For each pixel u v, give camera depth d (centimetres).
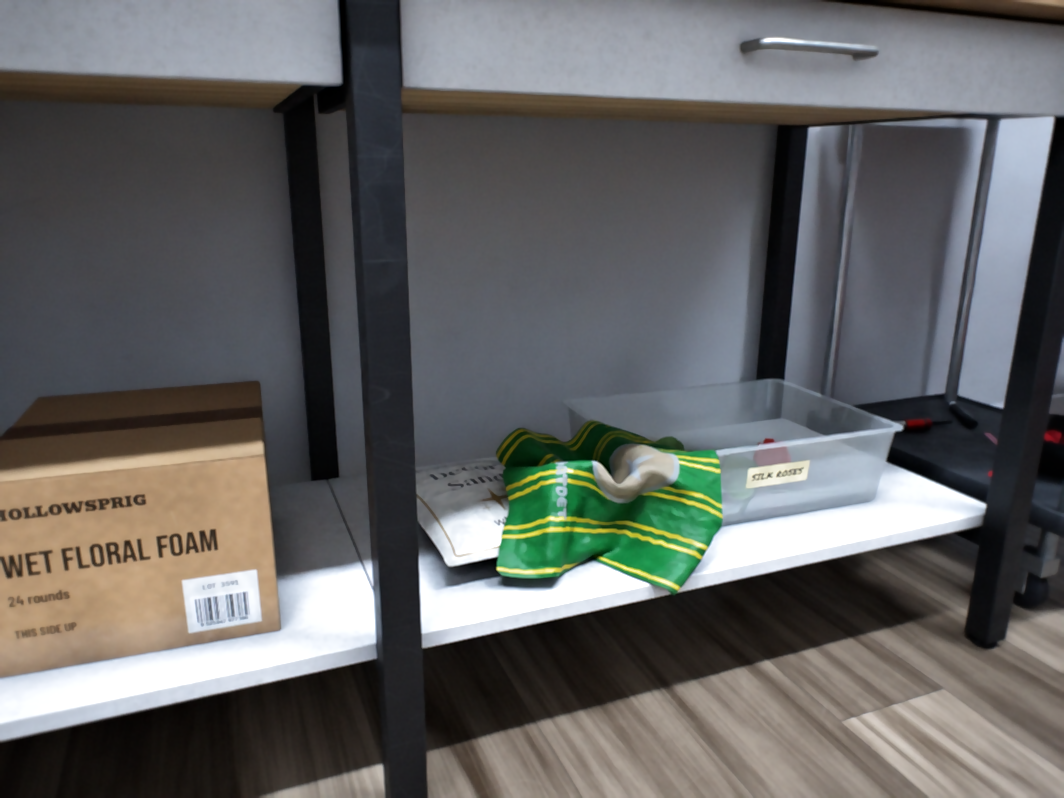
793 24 78.9
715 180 145.8
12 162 104.9
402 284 69.2
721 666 112.0
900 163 161.0
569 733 98.5
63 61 57.2
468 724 100.0
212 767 92.6
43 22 56.2
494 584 94.0
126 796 88.3
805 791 89.5
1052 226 100.1
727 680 108.9
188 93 84.5
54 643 76.9
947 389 174.6
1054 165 99.1
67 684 75.4
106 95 87.4
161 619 79.7
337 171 120.6
